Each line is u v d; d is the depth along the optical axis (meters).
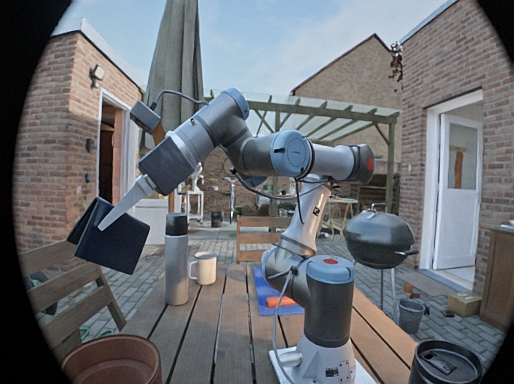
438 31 2.848
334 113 4.829
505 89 1.951
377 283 2.836
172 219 0.665
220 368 0.449
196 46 1.382
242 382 0.418
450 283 2.781
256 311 0.677
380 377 0.432
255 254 1.480
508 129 1.963
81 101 2.491
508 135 1.967
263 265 0.535
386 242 1.354
